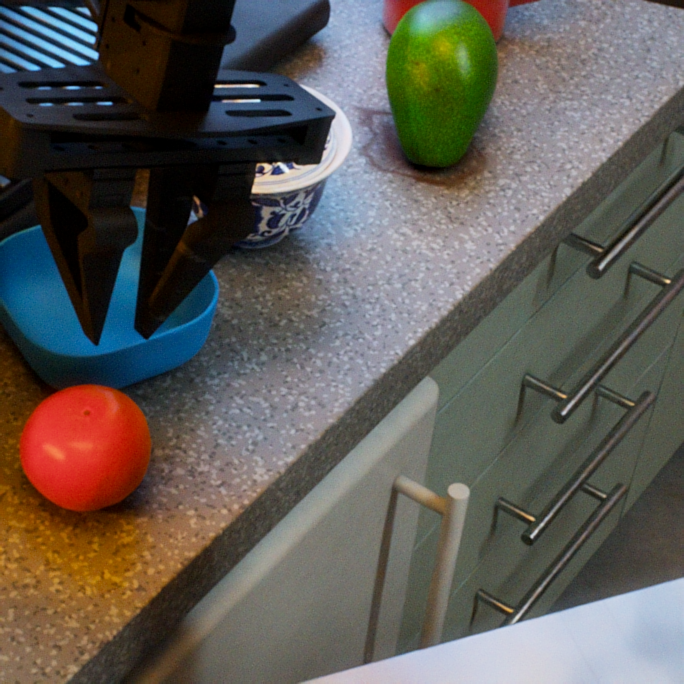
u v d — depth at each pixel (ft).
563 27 3.553
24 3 2.329
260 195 2.784
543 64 3.450
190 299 2.784
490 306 3.071
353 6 3.550
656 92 3.409
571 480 4.362
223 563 2.582
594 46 3.511
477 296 2.983
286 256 2.967
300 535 2.820
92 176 2.145
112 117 2.137
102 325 2.328
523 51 3.478
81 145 2.139
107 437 2.406
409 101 3.093
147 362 2.628
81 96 2.154
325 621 3.146
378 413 2.843
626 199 3.972
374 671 2.390
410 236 3.031
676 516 6.506
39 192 2.264
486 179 3.166
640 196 4.062
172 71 2.154
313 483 2.743
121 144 2.174
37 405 2.669
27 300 2.791
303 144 2.332
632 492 5.764
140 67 2.178
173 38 2.114
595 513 4.814
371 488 3.000
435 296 2.922
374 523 3.111
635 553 6.359
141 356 2.608
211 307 2.645
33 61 3.144
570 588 6.217
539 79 3.411
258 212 2.830
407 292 2.924
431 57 3.062
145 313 2.401
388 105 3.309
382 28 3.500
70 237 2.292
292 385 2.742
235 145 2.270
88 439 2.397
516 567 4.844
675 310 4.975
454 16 3.086
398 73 3.099
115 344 2.756
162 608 2.466
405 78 3.087
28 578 2.426
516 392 3.975
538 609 5.385
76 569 2.444
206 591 2.578
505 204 3.117
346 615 3.238
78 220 2.294
